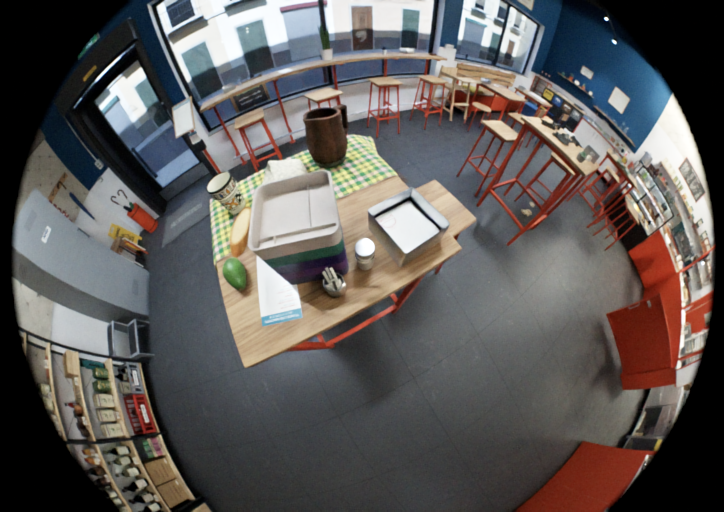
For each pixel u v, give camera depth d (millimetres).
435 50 1881
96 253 803
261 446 981
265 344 384
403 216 468
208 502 547
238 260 429
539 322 1309
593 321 1218
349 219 511
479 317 1378
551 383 1059
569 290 1399
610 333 1108
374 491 827
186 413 1018
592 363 1031
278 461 932
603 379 906
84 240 646
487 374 1186
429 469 895
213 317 1422
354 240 485
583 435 684
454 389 1166
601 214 1429
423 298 1466
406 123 2537
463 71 2236
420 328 1372
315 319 407
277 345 383
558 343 1202
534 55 1928
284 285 440
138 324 1238
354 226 502
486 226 1729
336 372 1259
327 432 1065
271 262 321
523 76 2505
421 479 857
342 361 1292
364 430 1072
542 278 1477
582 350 1120
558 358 1143
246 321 405
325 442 1029
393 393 1185
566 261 1536
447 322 1380
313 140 497
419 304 1448
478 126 2604
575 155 742
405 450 987
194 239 1781
